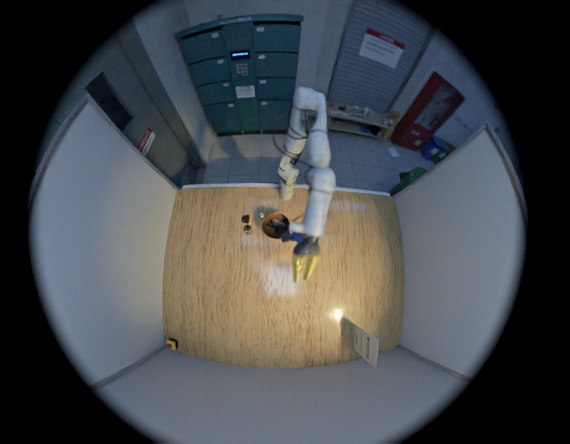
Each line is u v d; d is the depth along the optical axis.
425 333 0.577
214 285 0.929
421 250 0.797
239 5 0.570
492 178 0.250
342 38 0.927
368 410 0.296
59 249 0.197
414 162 2.185
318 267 0.973
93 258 0.377
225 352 0.795
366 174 2.036
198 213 1.064
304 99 0.419
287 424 0.301
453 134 1.641
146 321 0.662
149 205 0.804
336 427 0.249
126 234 0.610
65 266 0.217
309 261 0.506
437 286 0.601
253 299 0.911
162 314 0.841
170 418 0.205
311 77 1.543
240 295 0.916
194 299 0.895
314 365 0.775
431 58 0.650
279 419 0.333
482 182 0.317
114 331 0.394
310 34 0.943
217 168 2.019
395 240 1.024
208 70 1.093
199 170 2.011
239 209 1.076
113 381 0.216
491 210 0.275
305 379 0.640
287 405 0.427
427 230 0.754
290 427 0.283
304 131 0.578
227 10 0.607
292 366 0.775
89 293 0.317
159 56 0.594
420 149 2.265
